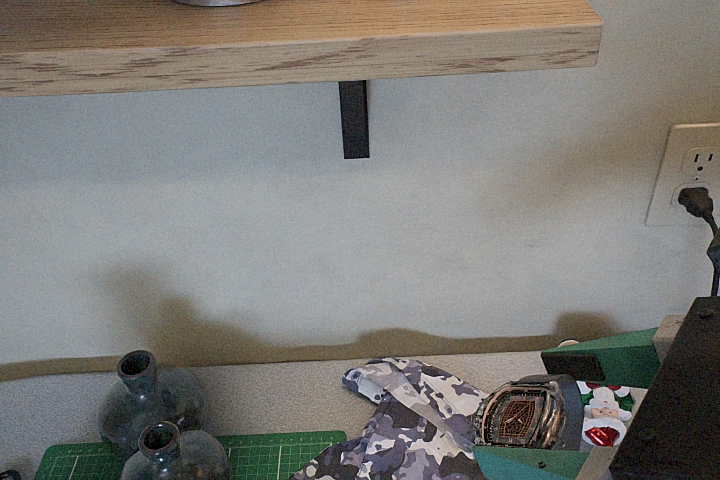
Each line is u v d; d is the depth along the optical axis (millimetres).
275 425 681
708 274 721
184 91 578
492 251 696
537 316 757
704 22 549
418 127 604
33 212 655
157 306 737
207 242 682
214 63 310
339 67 313
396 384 683
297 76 315
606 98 589
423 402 671
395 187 644
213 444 594
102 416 630
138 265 700
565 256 702
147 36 316
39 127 598
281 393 712
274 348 783
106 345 775
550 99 589
